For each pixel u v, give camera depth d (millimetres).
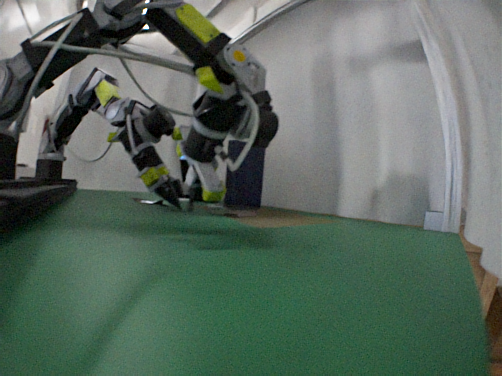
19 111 179
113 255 140
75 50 184
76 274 96
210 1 1648
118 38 237
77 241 152
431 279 101
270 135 333
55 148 484
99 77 426
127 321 69
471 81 148
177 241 205
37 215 209
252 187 605
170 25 258
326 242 233
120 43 265
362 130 480
